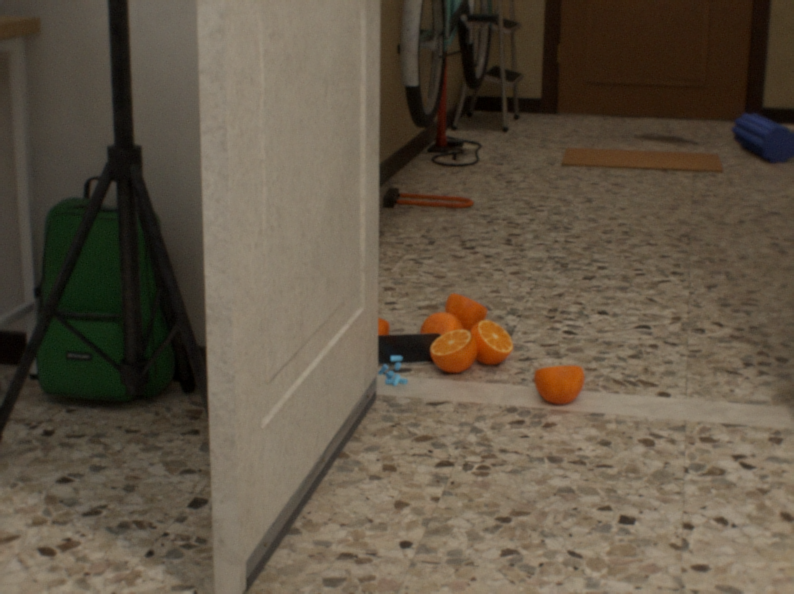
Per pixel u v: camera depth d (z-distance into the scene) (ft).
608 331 10.437
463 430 8.413
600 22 21.174
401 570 6.614
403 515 7.218
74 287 8.648
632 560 6.739
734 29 20.777
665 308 11.062
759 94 20.913
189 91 8.735
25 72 8.721
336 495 7.457
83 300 8.647
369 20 8.034
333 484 7.600
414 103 13.089
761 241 13.375
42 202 9.169
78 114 8.941
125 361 7.976
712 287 11.701
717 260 12.619
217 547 6.241
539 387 8.799
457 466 7.865
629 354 9.897
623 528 7.090
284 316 6.754
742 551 6.843
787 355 9.909
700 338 10.287
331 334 7.782
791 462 7.966
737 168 17.228
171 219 9.002
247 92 5.896
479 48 16.605
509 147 18.575
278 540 6.827
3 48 8.427
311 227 7.139
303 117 6.847
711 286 11.732
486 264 12.386
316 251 7.271
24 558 6.689
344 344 7.969
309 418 7.299
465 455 8.026
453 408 8.784
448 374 9.429
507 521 7.160
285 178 6.609
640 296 11.402
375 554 6.776
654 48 21.107
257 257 6.199
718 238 13.479
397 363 9.530
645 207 14.868
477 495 7.476
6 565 6.615
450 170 16.874
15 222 9.252
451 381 9.289
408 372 9.462
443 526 7.094
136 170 7.608
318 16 6.992
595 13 21.154
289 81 6.563
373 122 8.319
